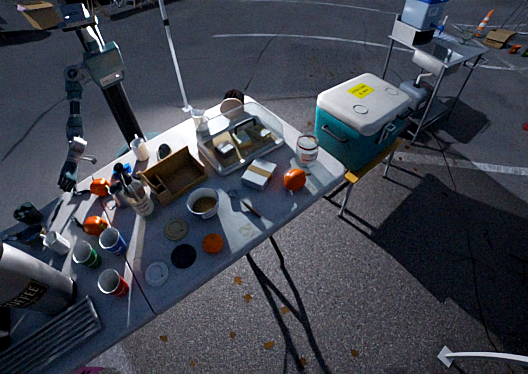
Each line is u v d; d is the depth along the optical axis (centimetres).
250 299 146.8
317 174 104.8
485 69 346.9
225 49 345.0
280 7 492.1
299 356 126.9
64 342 65.0
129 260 83.6
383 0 607.8
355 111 126.2
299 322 138.3
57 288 66.3
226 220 93.0
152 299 75.8
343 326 135.7
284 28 398.4
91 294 75.4
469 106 270.6
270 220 92.7
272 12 465.0
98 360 121.0
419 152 216.5
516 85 314.4
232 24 418.6
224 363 124.9
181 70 310.7
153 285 77.9
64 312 68.8
